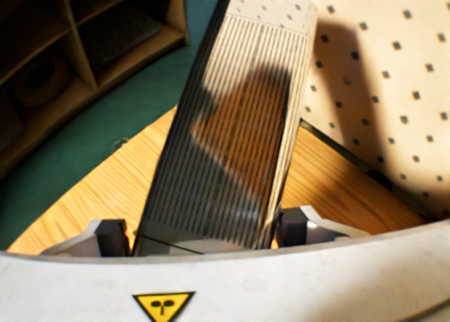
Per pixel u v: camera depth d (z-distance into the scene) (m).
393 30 0.169
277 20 0.142
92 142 1.358
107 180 0.260
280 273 0.073
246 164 0.123
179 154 0.122
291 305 0.062
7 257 0.073
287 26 0.141
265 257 0.080
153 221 0.115
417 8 0.144
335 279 0.069
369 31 0.183
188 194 0.118
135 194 0.253
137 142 0.281
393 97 0.203
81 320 0.055
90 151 1.331
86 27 1.509
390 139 0.228
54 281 0.067
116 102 1.488
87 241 0.108
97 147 1.343
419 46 0.161
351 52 0.206
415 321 0.053
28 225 1.129
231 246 0.115
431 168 0.212
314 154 0.275
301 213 0.127
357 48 0.200
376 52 0.190
